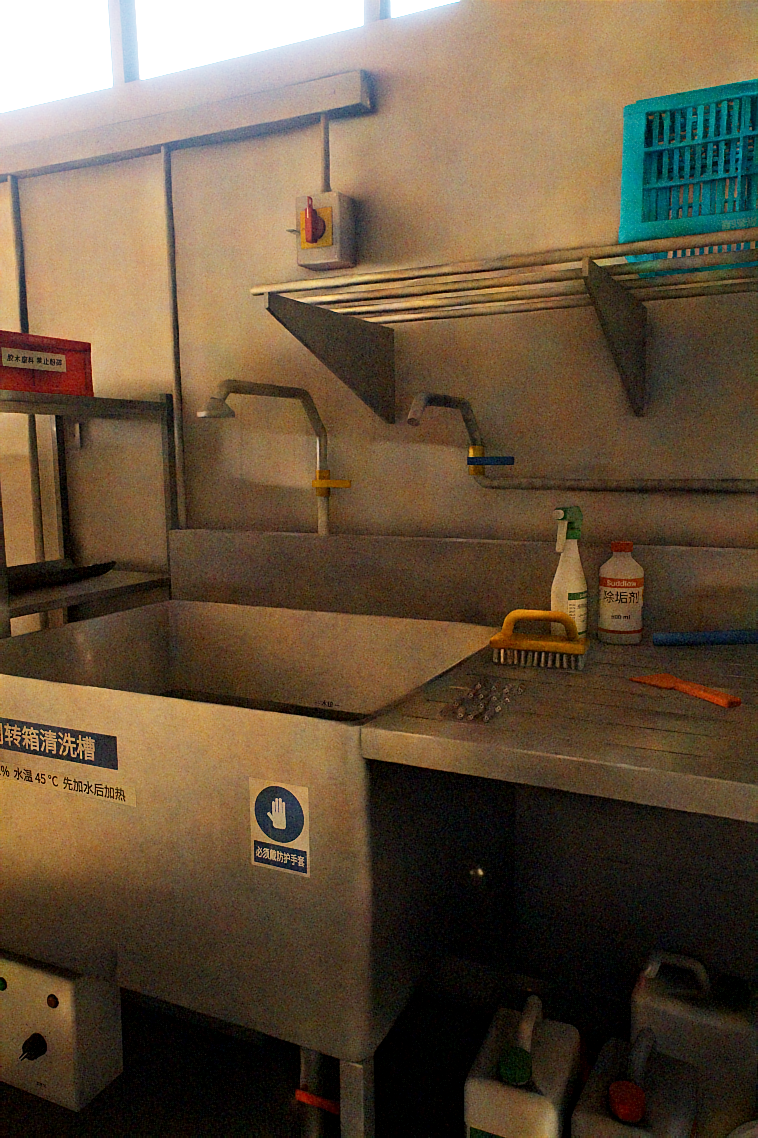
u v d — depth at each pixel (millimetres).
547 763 951
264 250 1848
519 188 1599
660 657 1386
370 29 1686
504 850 1616
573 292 1368
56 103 2038
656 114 1103
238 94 1828
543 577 1609
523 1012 1255
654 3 1467
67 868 1303
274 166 1812
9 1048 1408
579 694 1181
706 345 1494
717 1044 1318
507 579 1640
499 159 1608
